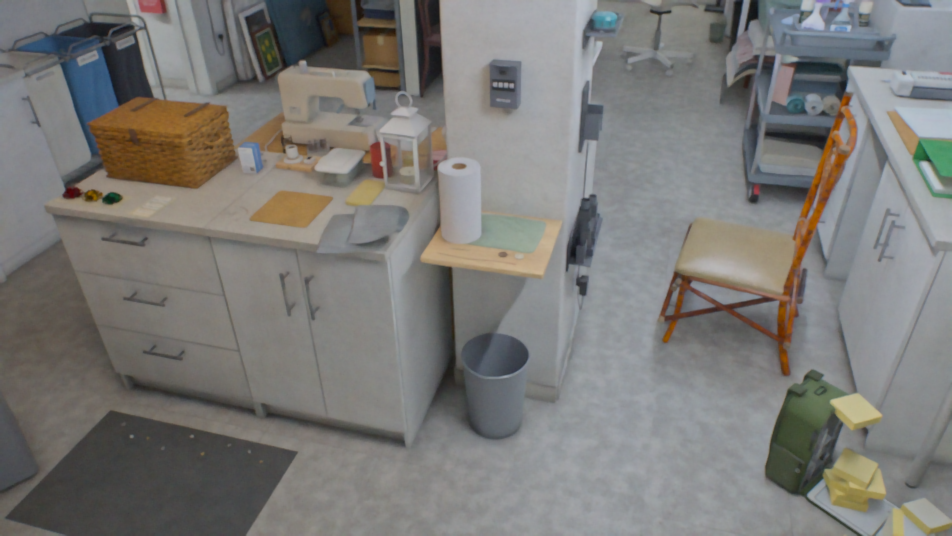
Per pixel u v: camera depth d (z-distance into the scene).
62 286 3.380
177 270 2.296
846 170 3.125
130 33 4.076
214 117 2.388
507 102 2.029
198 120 2.341
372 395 2.364
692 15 7.377
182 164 2.318
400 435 2.512
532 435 2.535
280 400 2.515
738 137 4.718
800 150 3.938
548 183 2.184
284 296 2.161
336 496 2.326
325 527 2.227
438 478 2.381
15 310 3.224
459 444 2.505
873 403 2.365
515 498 2.307
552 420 2.594
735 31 6.150
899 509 2.228
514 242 2.130
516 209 2.266
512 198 2.248
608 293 3.255
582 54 2.053
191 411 2.665
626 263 3.462
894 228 2.400
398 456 2.464
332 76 2.720
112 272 2.390
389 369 2.273
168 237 2.224
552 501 2.294
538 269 2.006
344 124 2.842
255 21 5.735
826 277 3.332
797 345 2.924
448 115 2.153
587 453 2.460
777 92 3.856
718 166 4.353
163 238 2.233
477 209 2.095
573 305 2.840
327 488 2.354
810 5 3.495
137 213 2.218
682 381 2.755
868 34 3.353
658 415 2.606
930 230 2.040
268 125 3.077
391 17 5.378
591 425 2.570
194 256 2.239
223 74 5.677
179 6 5.228
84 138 3.911
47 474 2.422
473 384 2.395
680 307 2.849
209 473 2.408
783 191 4.063
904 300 2.216
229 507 2.290
